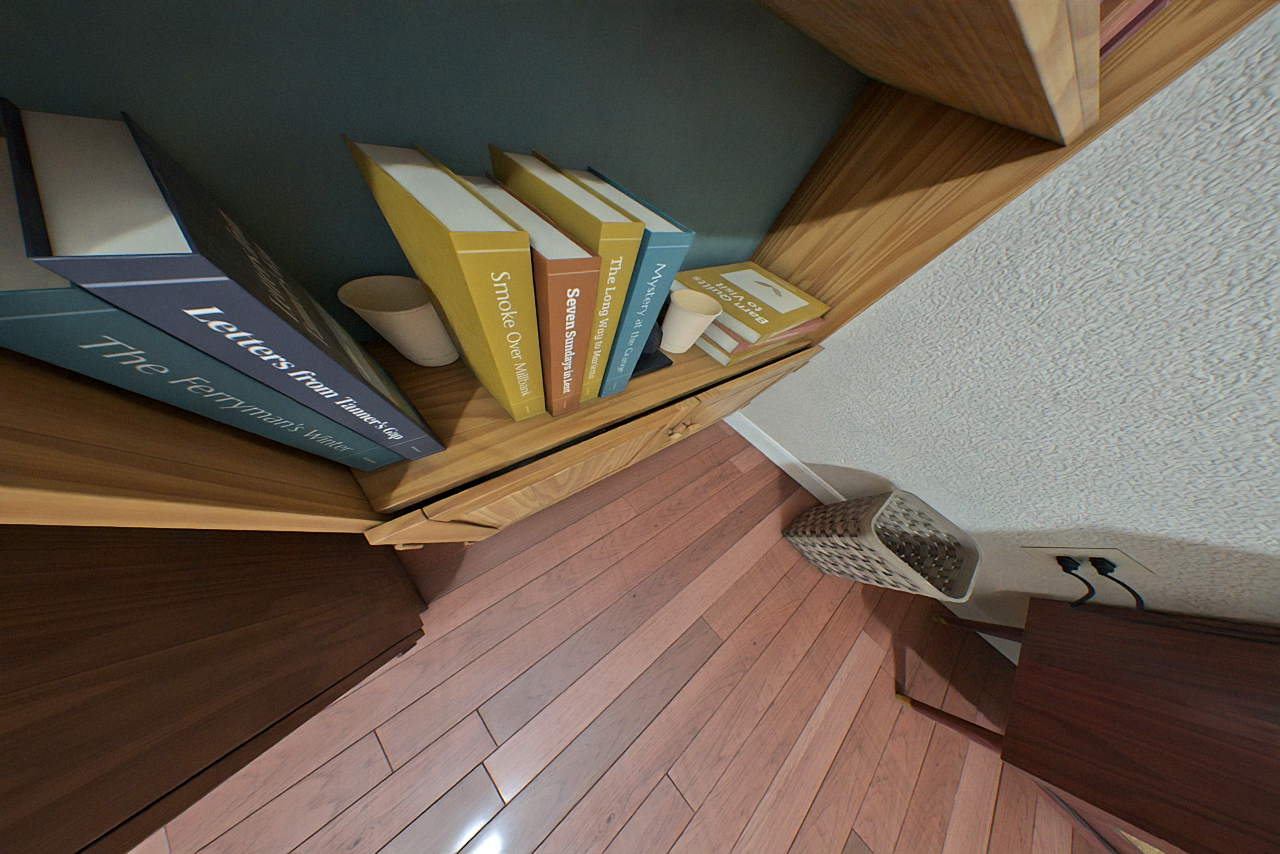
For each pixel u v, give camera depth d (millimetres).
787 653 624
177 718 179
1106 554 491
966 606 737
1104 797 350
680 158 312
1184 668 410
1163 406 372
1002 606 679
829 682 610
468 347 242
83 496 83
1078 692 443
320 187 199
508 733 461
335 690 276
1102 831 372
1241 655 394
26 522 81
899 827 506
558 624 558
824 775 522
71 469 84
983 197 336
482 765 436
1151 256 323
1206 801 316
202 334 99
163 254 79
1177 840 305
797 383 728
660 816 449
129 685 172
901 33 172
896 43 192
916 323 499
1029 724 439
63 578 179
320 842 369
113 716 160
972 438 535
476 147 221
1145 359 362
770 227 509
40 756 136
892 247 414
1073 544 519
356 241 235
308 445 177
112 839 138
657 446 612
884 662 660
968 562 569
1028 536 561
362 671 314
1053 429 454
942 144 335
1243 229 284
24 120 102
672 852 431
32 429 83
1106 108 263
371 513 218
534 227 160
